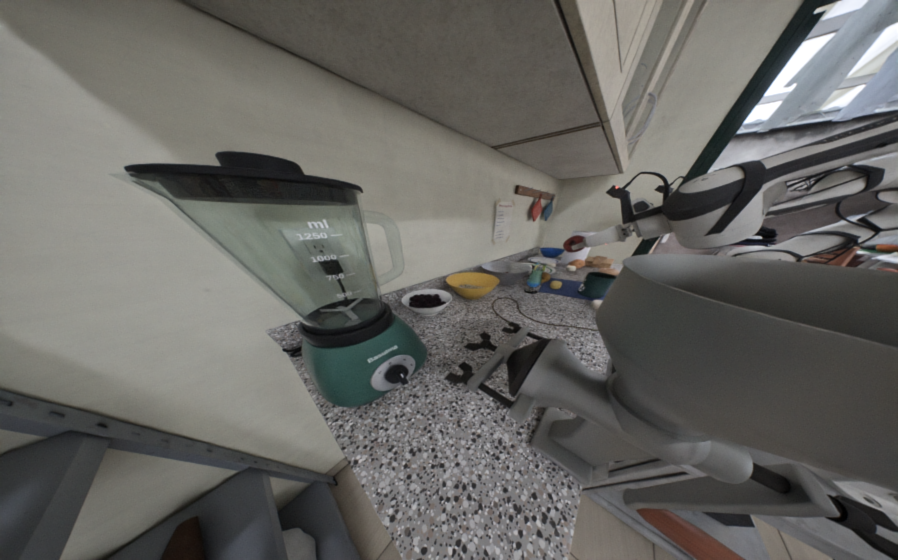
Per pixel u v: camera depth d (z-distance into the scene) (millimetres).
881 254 1588
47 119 165
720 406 60
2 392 197
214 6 185
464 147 501
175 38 188
